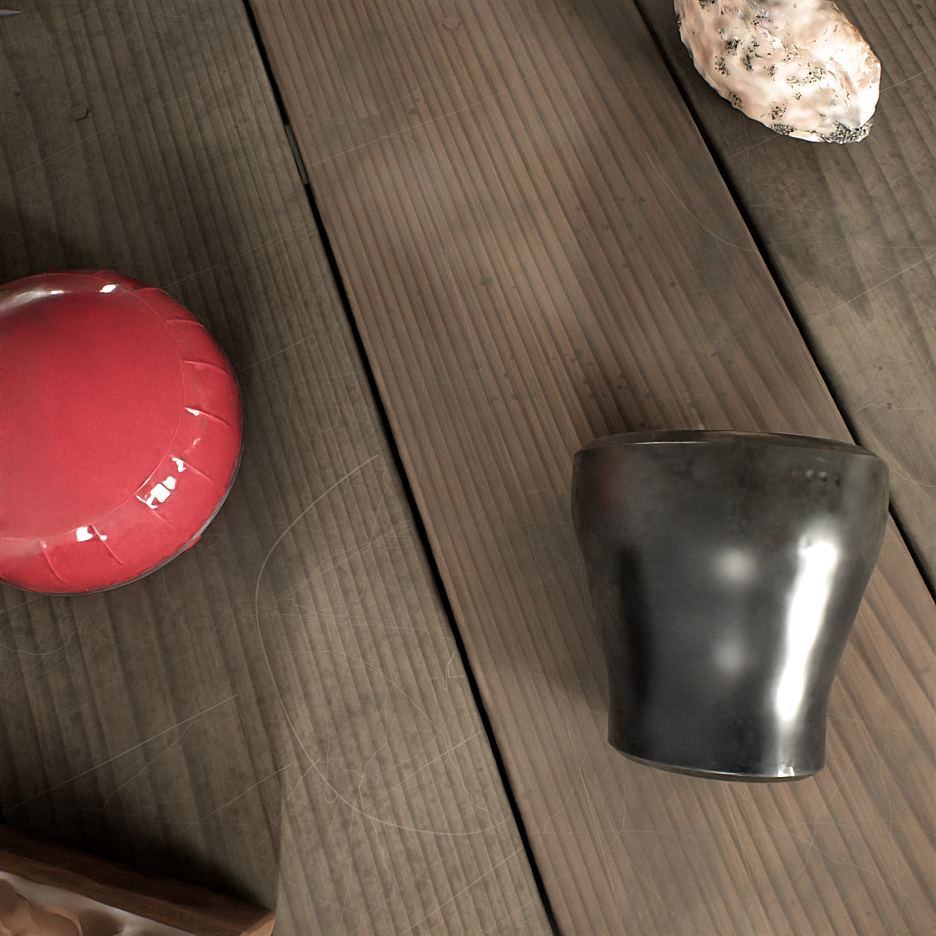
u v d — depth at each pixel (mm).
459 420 326
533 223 350
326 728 294
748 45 322
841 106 327
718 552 228
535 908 277
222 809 287
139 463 277
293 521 316
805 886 278
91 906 221
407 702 297
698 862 281
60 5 386
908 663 298
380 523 315
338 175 358
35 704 298
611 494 244
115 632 305
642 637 244
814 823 283
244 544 313
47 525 272
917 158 357
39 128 367
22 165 362
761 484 225
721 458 227
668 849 282
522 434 324
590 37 377
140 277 346
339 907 278
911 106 364
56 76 375
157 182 359
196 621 306
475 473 320
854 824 283
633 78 370
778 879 279
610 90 369
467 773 290
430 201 354
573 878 280
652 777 288
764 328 335
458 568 310
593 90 369
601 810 286
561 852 282
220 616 306
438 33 379
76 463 271
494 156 360
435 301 341
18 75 376
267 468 322
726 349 333
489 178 357
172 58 377
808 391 327
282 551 313
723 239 347
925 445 321
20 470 270
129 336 286
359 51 377
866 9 379
